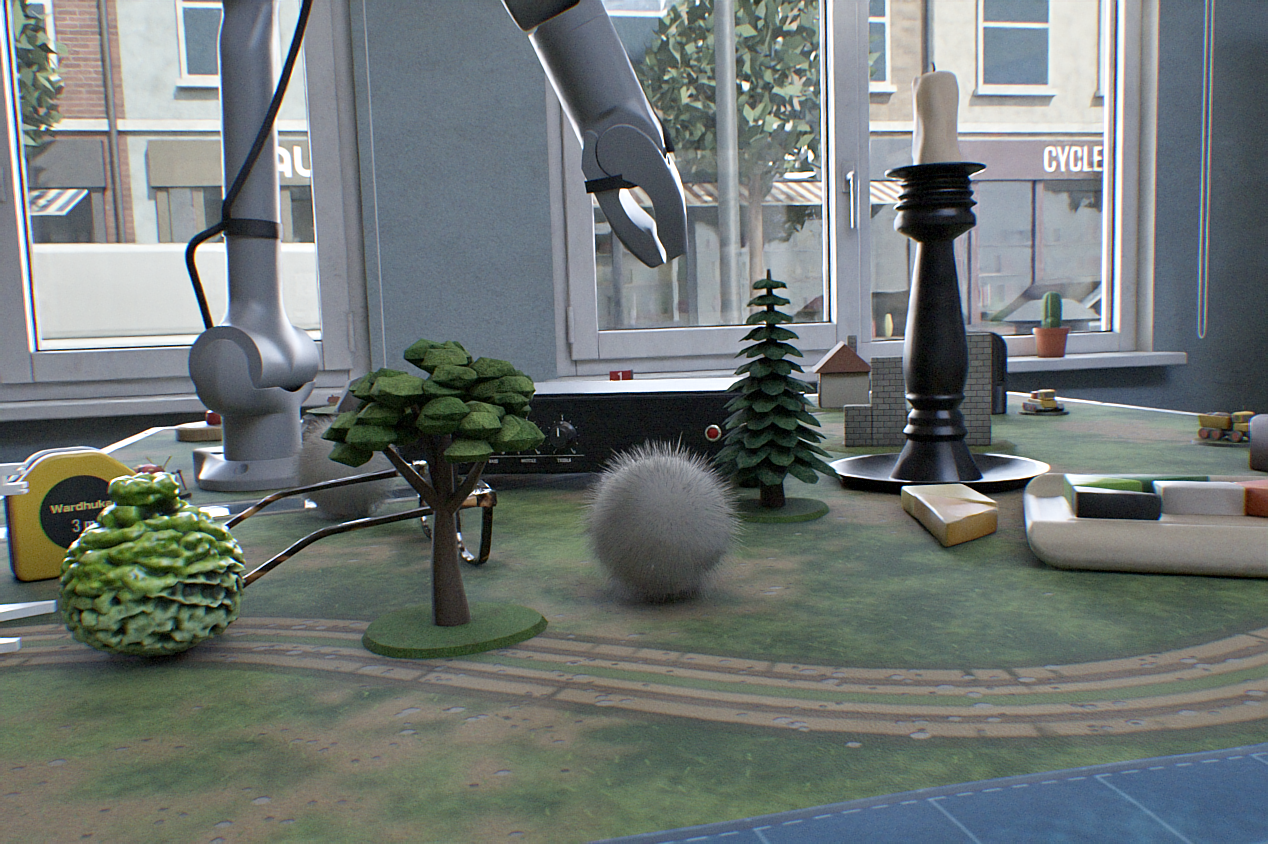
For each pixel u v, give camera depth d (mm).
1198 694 357
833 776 304
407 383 419
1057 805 272
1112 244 2705
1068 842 255
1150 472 816
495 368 442
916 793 282
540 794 299
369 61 2217
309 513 762
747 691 374
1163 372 2676
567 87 853
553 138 2364
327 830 282
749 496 770
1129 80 2638
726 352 2471
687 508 478
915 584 511
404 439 466
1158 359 2567
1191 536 513
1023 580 511
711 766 313
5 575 596
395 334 2282
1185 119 2618
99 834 284
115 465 596
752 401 685
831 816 270
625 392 807
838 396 1393
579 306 2390
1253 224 2687
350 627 470
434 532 452
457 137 2268
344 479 660
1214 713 340
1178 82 2605
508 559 594
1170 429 1079
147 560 413
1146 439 1008
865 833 259
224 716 367
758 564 562
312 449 723
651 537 476
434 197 2270
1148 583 498
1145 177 2650
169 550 418
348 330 2287
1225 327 2700
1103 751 314
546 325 2346
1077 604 468
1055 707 350
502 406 436
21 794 310
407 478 444
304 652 436
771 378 684
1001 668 389
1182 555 508
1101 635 423
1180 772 289
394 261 2266
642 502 479
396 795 301
